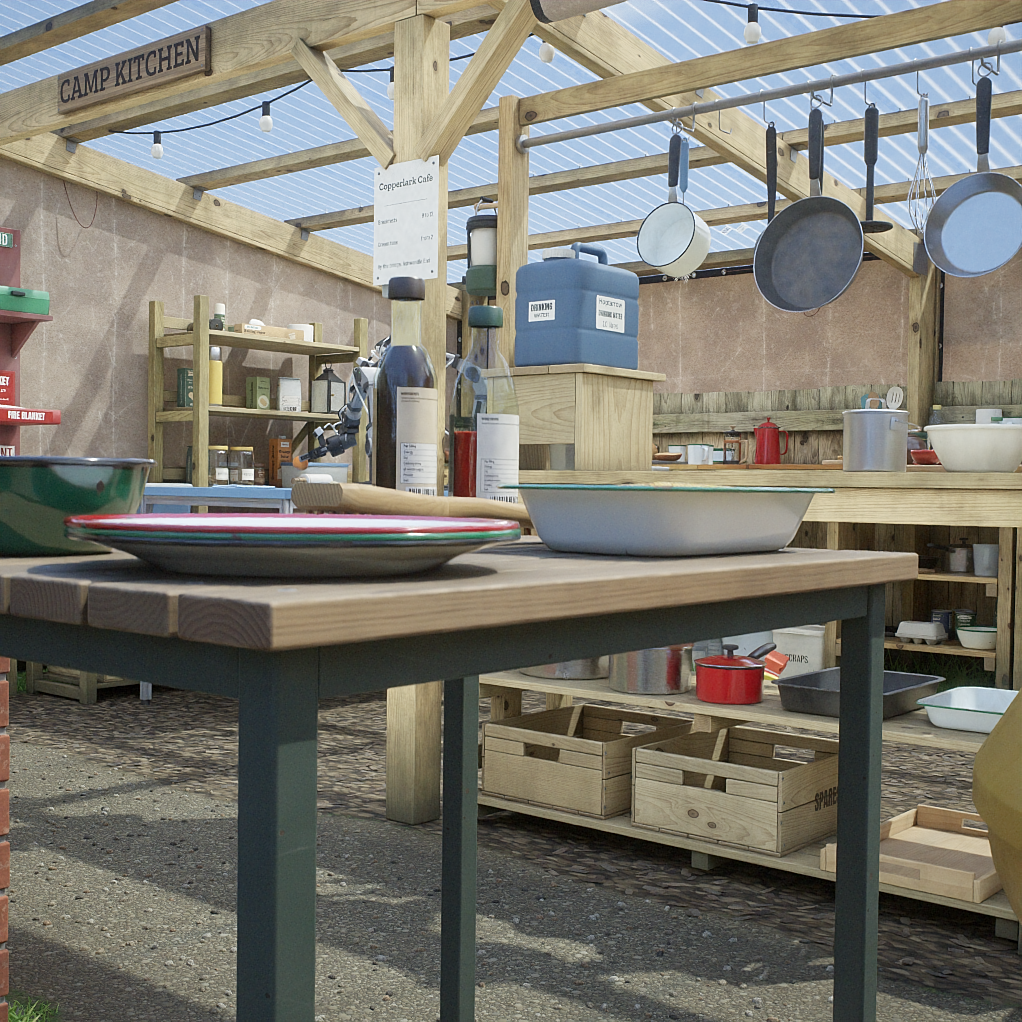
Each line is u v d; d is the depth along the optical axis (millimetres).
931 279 5353
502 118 3246
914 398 5295
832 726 2541
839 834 989
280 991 548
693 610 788
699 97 3992
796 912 2535
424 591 583
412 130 3103
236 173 5337
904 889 2453
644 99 3017
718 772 2725
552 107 3177
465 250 6133
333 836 3033
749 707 2713
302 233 6001
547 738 3011
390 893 2617
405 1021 1995
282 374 6009
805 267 2700
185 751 3961
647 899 2602
